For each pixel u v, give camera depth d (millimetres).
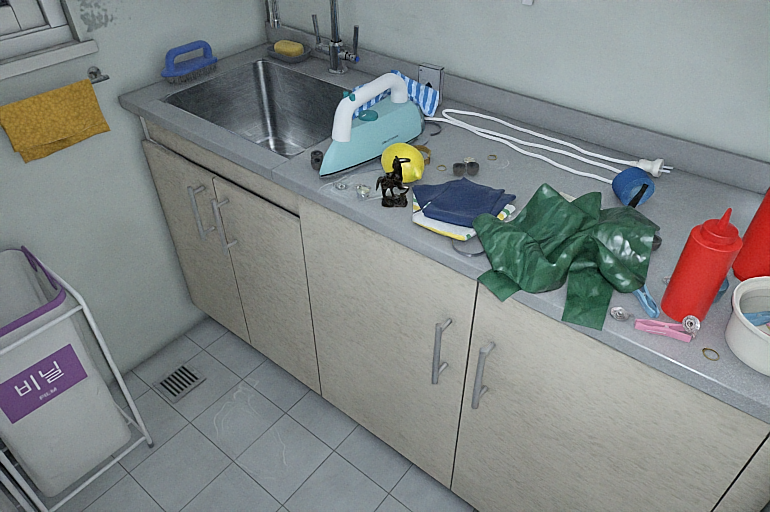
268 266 1430
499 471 1221
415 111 1205
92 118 1355
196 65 1501
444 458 1348
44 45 1291
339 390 1531
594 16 1108
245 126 1672
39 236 1428
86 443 1469
